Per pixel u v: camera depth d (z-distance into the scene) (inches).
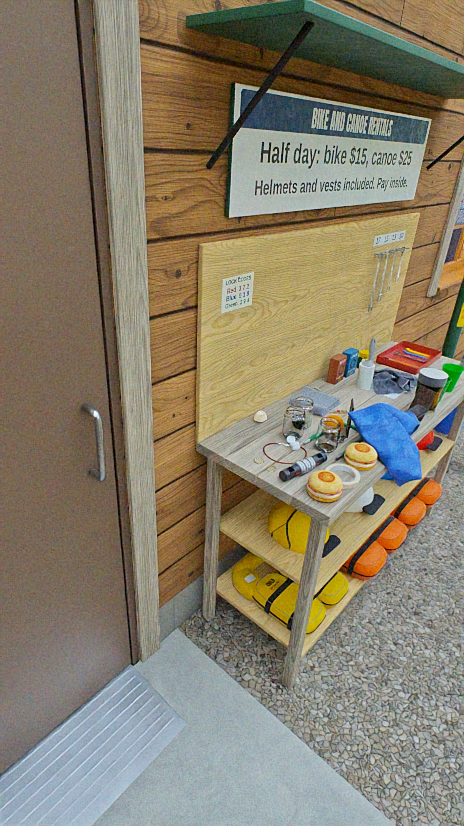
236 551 82.75
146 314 46.76
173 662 71.70
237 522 70.38
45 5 31.59
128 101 37.37
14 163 33.73
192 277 50.65
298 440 62.93
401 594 84.96
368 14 56.26
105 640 63.49
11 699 54.02
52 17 32.15
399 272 88.69
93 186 38.51
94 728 62.92
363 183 67.99
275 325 64.30
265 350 64.72
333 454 60.47
